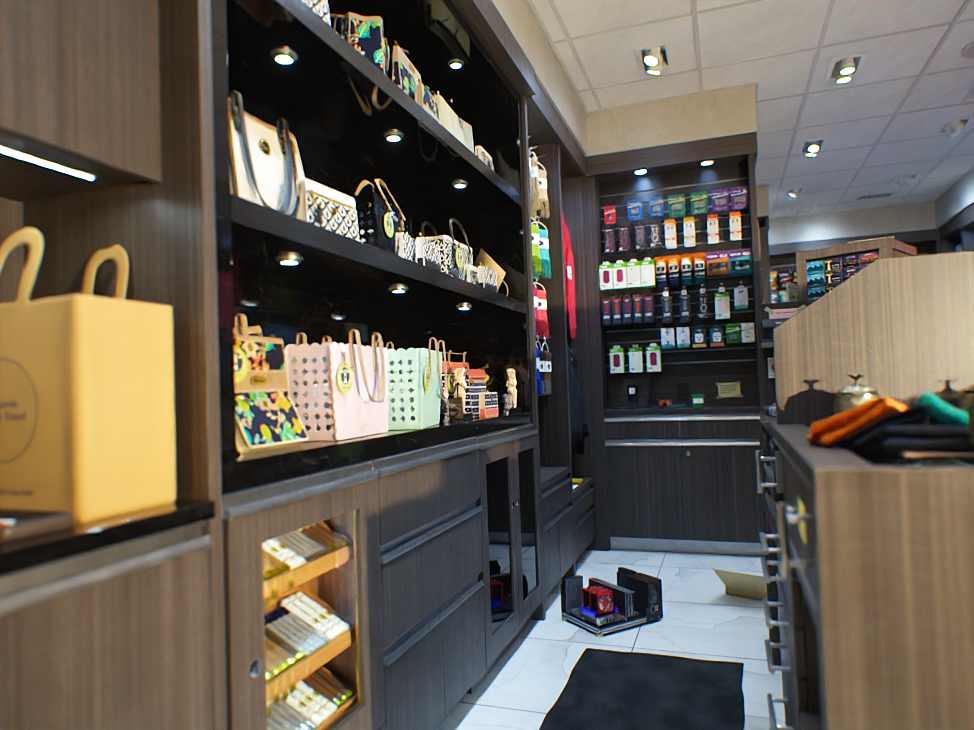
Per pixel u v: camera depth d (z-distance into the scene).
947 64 3.809
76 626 0.887
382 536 1.670
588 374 4.300
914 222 6.910
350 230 1.661
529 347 3.055
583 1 3.052
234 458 1.204
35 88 0.954
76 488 0.956
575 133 3.945
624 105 4.207
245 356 1.428
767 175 5.790
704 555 4.058
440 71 2.736
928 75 3.945
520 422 2.874
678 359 4.286
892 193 6.493
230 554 1.164
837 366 1.625
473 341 3.110
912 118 4.602
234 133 1.471
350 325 2.376
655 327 4.337
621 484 4.219
